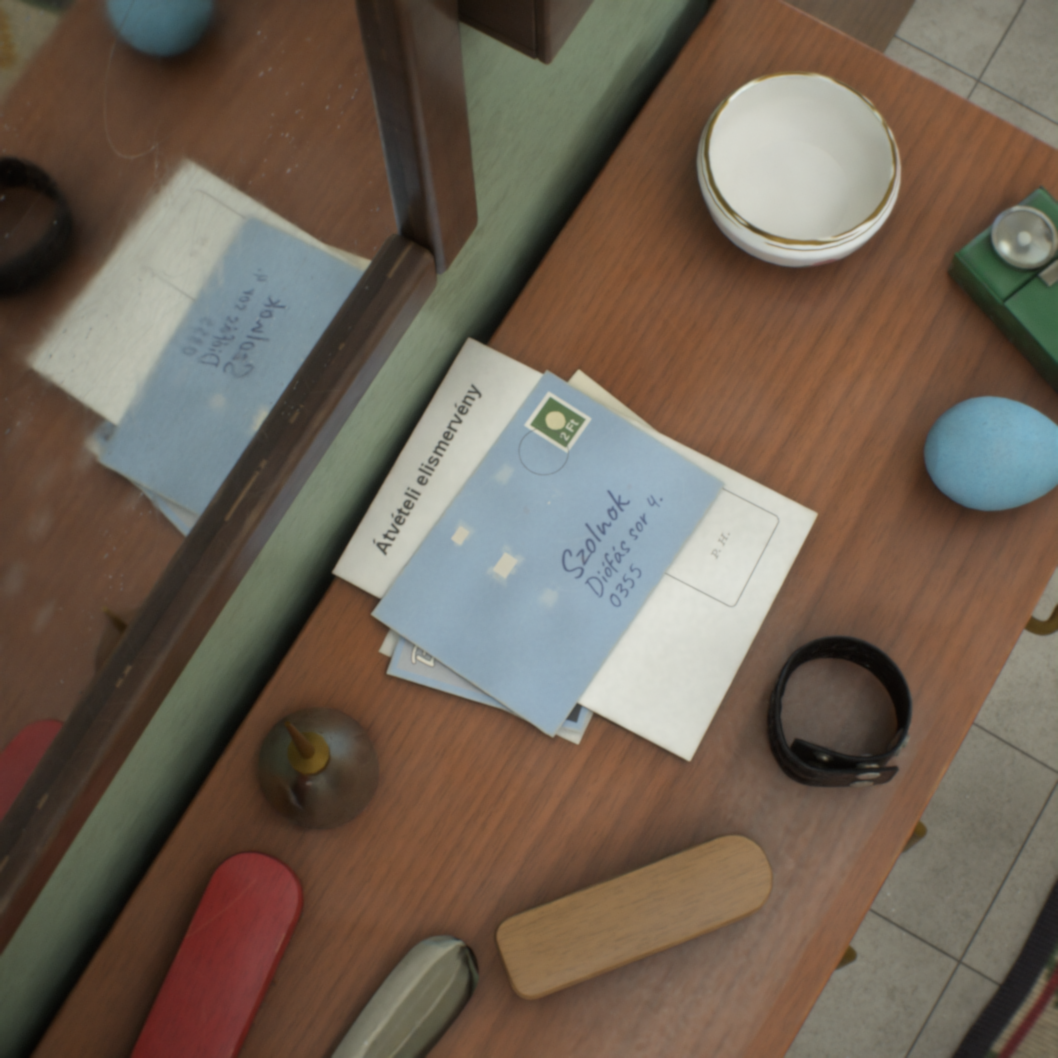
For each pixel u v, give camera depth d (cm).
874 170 110.5
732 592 105.1
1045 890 181.7
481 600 105.1
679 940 97.4
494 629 104.7
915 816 102.1
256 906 97.6
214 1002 96.3
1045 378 108.3
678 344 109.5
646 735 103.1
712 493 106.4
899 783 102.6
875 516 106.6
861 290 110.2
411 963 99.6
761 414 108.3
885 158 109.4
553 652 104.3
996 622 104.9
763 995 99.8
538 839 102.2
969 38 206.2
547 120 101.9
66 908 96.8
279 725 101.7
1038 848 182.8
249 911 97.6
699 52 114.5
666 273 110.7
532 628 104.7
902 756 103.0
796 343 109.4
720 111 107.8
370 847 102.2
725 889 97.8
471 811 102.7
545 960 97.0
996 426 101.6
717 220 107.8
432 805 102.8
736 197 111.2
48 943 97.0
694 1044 99.2
